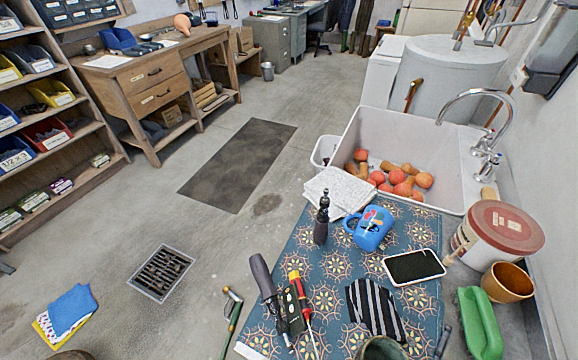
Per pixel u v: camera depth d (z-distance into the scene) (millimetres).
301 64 4111
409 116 1224
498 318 558
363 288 598
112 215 1846
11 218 1622
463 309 540
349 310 569
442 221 753
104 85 1730
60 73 1741
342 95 3255
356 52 4527
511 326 546
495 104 1273
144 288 1449
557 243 632
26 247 1657
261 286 578
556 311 577
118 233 1729
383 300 577
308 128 2683
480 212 609
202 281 1475
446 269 643
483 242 578
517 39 1260
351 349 517
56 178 1977
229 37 2586
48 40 1538
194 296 1412
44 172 1893
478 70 1085
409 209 787
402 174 1240
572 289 555
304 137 2559
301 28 3807
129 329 1295
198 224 1777
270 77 3565
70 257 1600
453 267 646
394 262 646
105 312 1356
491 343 461
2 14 1422
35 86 1695
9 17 1410
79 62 1750
